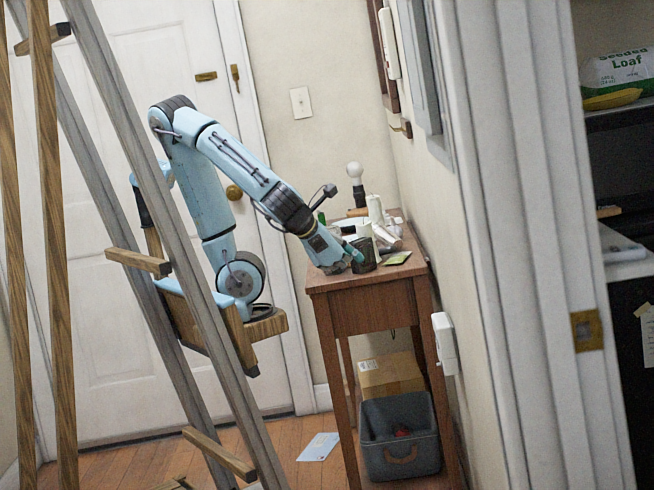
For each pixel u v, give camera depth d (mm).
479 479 2124
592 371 1201
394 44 2231
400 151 2928
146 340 3565
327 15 3333
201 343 2250
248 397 2091
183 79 3383
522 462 1231
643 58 2304
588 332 1204
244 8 3332
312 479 3018
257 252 3492
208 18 3340
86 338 3563
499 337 1201
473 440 2085
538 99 1140
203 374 3580
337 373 2328
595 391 1206
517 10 1111
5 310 3539
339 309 2314
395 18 2153
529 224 1157
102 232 3484
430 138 1722
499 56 1132
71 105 2266
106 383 3597
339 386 2334
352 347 3554
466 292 1626
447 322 2050
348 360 3263
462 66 1140
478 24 1125
